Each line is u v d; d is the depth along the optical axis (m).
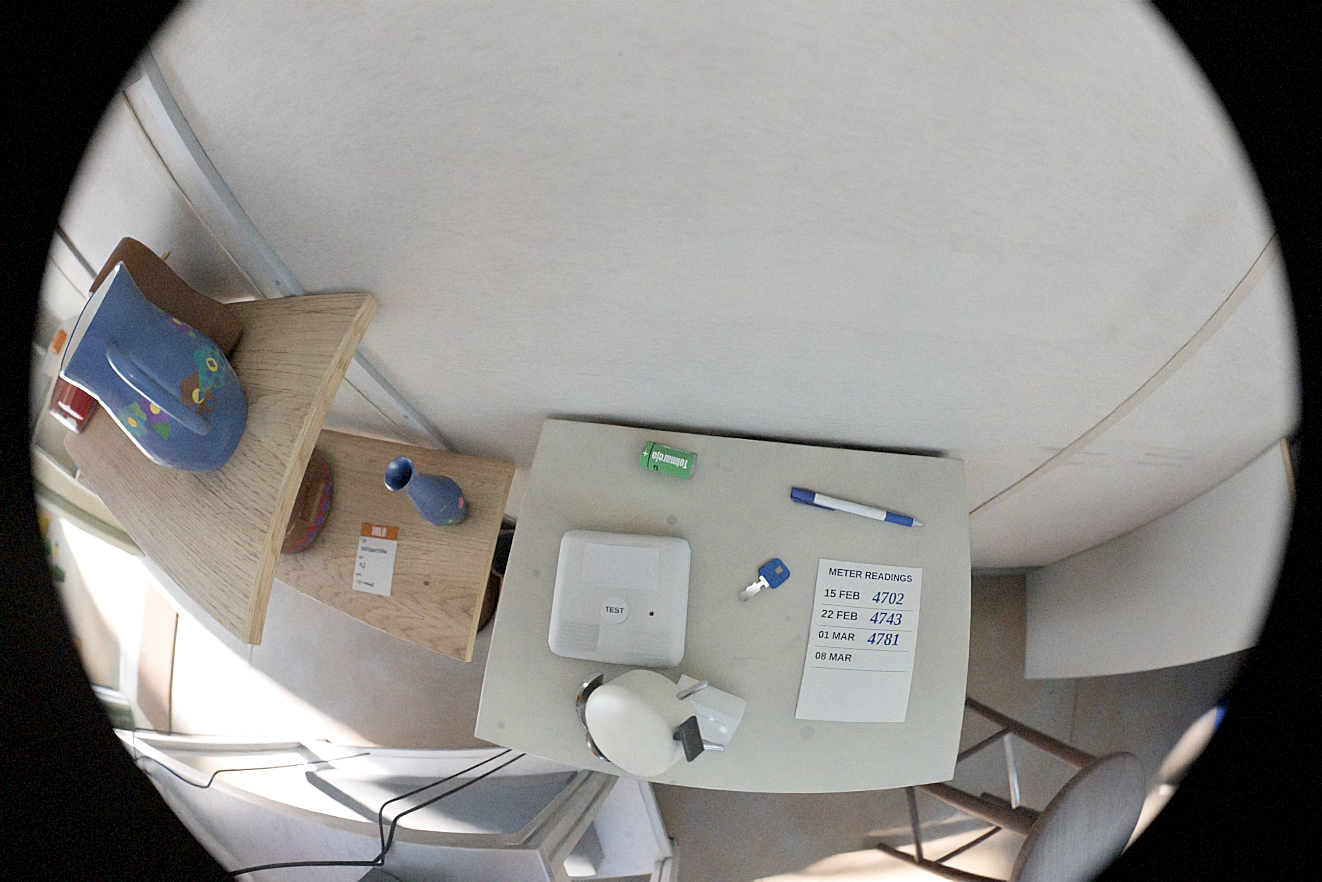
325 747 0.781
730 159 0.208
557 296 0.324
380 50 0.153
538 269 0.301
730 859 0.759
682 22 0.146
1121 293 0.202
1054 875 0.215
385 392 0.496
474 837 0.290
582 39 0.157
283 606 1.102
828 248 0.248
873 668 0.342
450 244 0.285
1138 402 0.287
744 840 0.786
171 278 0.242
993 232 0.205
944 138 0.167
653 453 0.428
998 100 0.139
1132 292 0.197
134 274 0.200
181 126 0.151
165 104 0.126
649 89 0.178
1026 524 0.643
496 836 0.296
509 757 0.803
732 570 0.398
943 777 0.279
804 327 0.315
